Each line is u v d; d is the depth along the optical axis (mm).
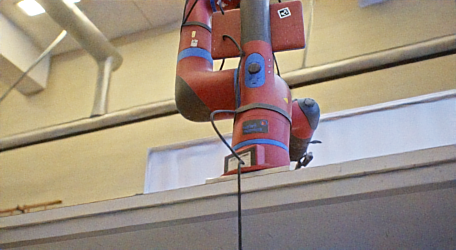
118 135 8656
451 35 6215
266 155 1223
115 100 9029
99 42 7931
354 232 1388
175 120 8344
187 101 1457
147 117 7424
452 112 2427
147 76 8989
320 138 2618
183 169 2834
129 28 9463
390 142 2472
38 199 8705
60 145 9052
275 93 1342
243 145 1253
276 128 1271
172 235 1411
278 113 1300
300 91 7704
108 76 8086
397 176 1051
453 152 1021
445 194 1168
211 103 1444
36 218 1330
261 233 1396
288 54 8076
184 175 2814
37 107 9693
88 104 9230
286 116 1312
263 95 1318
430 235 1408
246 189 1150
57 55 10096
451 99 2457
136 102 8824
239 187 1103
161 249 1518
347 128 2584
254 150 1213
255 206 1135
